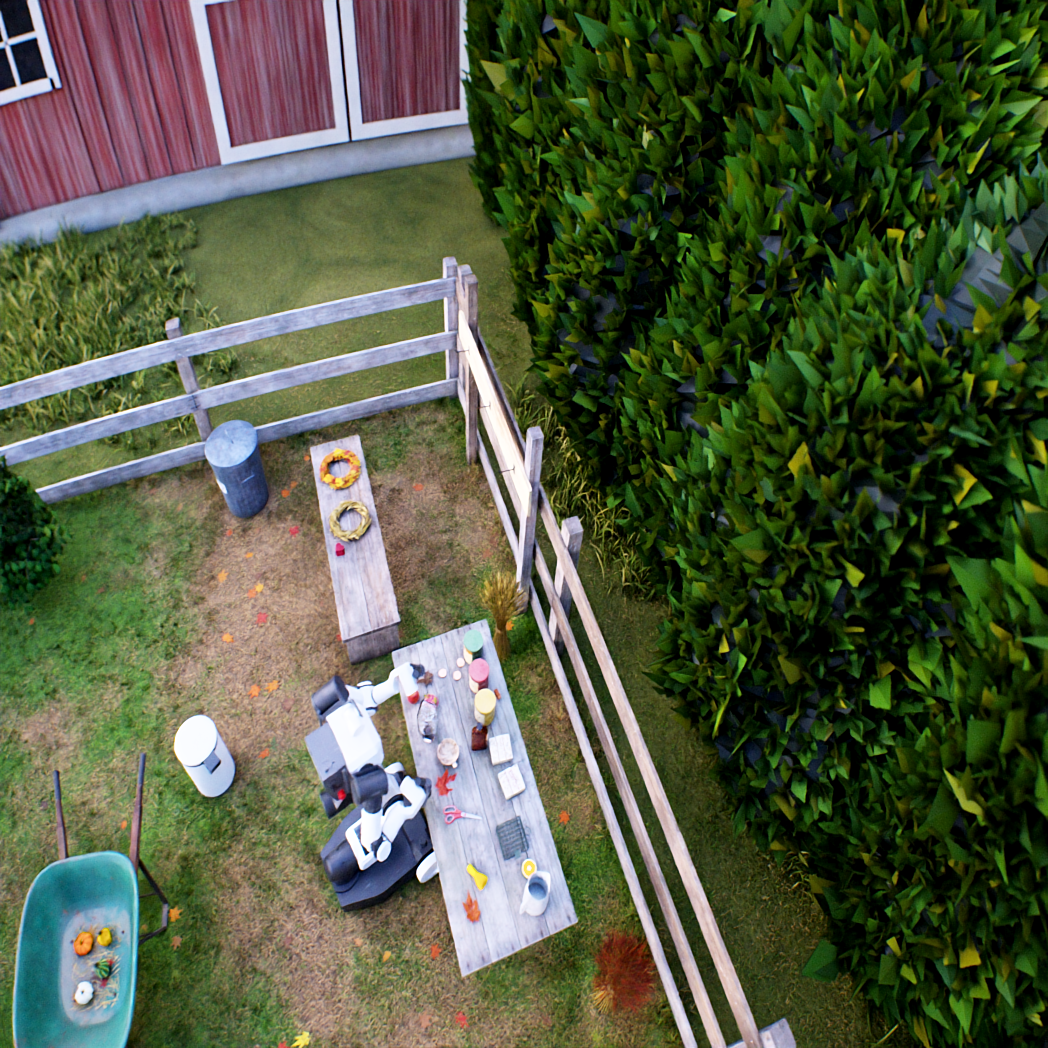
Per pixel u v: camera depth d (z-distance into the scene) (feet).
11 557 13.883
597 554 16.652
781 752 10.489
